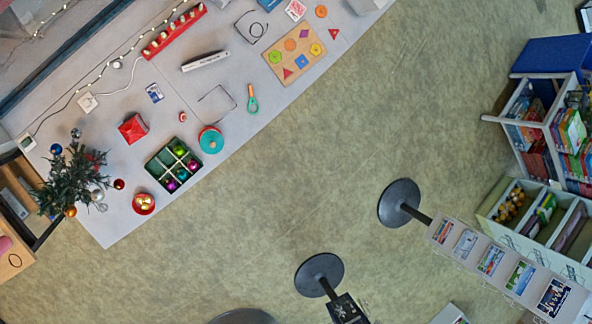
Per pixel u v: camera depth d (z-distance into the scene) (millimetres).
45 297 1987
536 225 1464
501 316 1920
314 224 2022
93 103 1619
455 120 2058
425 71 2081
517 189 1807
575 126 1238
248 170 2048
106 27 1650
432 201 2021
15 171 1910
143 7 1655
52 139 1618
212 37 1647
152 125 1622
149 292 1994
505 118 1796
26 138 1578
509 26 2100
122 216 1593
